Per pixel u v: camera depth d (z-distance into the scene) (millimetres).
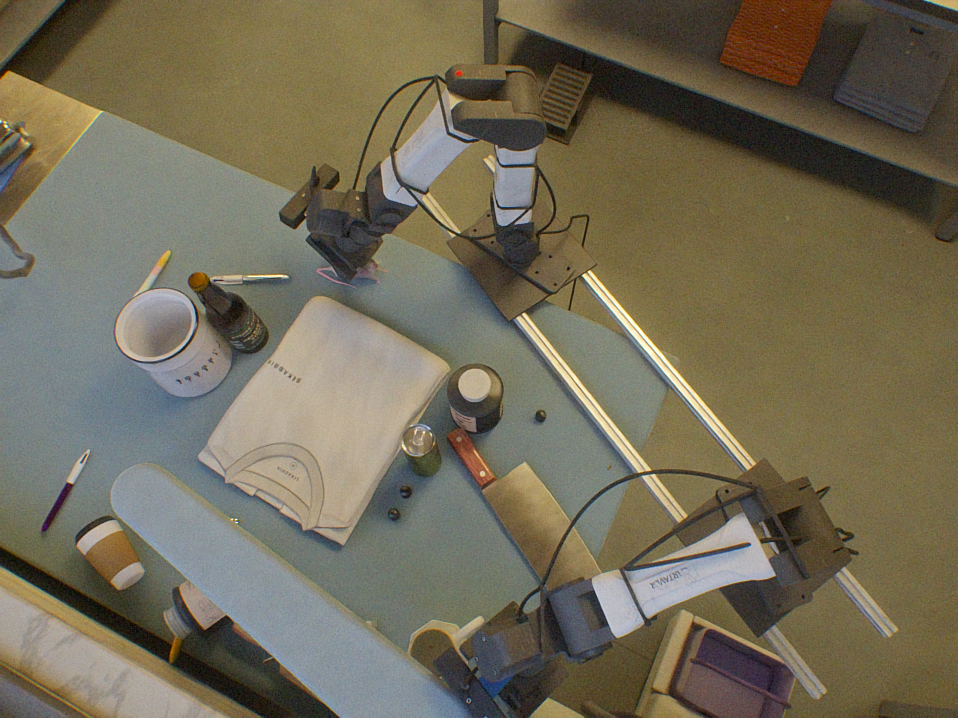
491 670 814
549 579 1132
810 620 1948
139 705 924
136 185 1418
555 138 2517
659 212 2418
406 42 2694
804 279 2323
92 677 937
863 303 2291
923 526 2037
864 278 2323
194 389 1223
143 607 1132
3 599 972
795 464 2103
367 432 1209
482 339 1294
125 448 1225
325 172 1209
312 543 1166
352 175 2480
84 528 1113
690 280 2324
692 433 2139
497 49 2575
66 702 928
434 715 879
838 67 2332
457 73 940
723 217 2409
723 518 1150
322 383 1242
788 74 2277
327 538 1168
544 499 1178
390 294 1328
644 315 2280
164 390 1263
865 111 2256
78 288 1337
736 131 2537
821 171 2474
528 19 2414
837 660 1911
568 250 1329
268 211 1395
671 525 2042
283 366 1242
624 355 1281
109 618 1235
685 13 2420
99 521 1123
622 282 2323
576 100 2470
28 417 1246
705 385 2194
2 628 959
